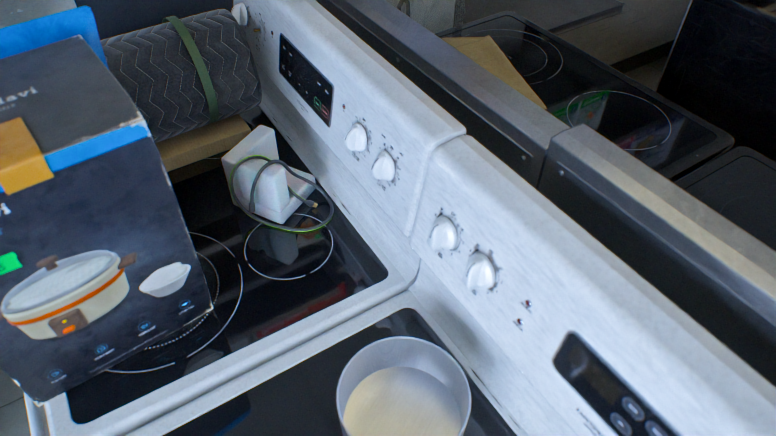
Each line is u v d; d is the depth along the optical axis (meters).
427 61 0.984
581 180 0.761
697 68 1.899
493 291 0.720
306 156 1.201
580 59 1.481
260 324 0.906
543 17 1.941
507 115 0.867
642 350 0.549
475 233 0.720
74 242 0.690
